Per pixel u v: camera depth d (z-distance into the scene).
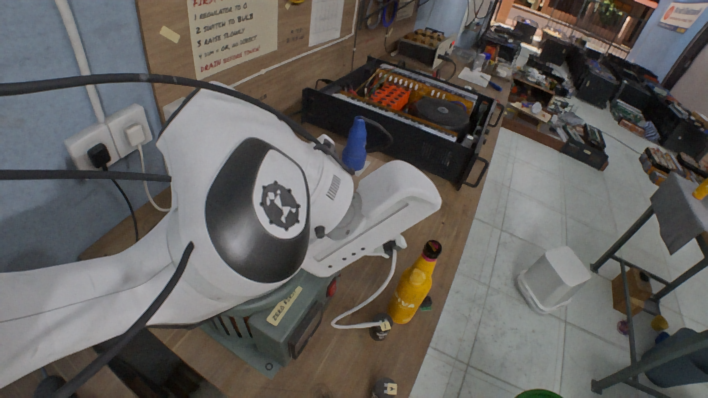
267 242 0.185
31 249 0.470
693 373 1.126
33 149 0.420
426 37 1.709
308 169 0.279
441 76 1.626
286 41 0.940
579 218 2.252
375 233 0.373
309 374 0.501
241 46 0.778
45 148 0.440
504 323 1.524
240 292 0.195
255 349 0.511
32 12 0.346
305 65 1.099
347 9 1.169
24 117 0.389
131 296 0.204
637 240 2.168
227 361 0.492
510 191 2.360
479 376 1.308
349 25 1.244
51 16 0.367
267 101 0.996
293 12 0.900
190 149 0.200
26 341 0.127
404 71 1.240
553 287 1.465
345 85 1.083
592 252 1.995
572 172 2.747
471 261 1.800
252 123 0.237
